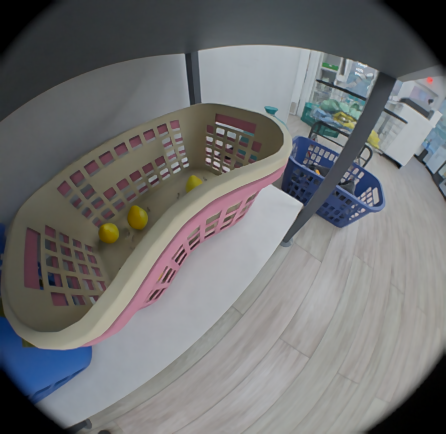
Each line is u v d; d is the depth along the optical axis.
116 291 0.095
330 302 0.451
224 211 0.282
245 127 0.346
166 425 0.163
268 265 0.582
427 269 0.380
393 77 0.077
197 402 0.246
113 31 0.063
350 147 0.232
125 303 0.101
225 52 0.454
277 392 0.256
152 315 0.275
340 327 0.375
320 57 1.118
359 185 0.680
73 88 0.205
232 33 0.135
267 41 0.161
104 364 0.176
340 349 0.315
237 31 0.125
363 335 0.320
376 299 0.403
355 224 0.682
